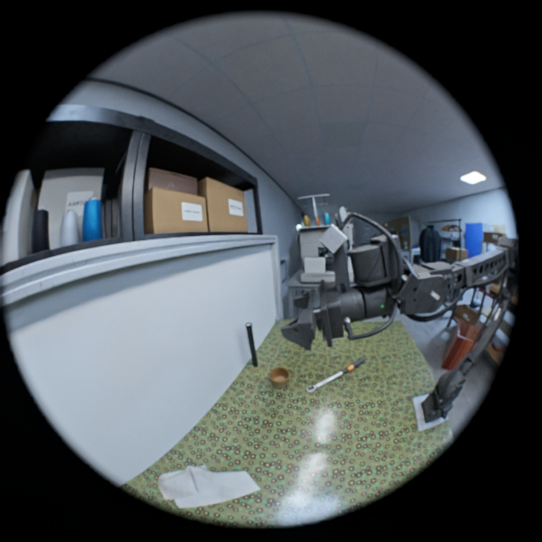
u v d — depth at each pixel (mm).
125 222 271
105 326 152
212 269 437
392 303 136
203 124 959
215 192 724
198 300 380
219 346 444
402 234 3104
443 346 598
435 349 659
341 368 469
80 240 249
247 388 453
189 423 253
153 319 252
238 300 564
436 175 1034
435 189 1563
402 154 1070
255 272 702
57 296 71
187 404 276
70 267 90
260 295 749
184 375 298
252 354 556
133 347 196
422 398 138
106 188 400
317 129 1137
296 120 1018
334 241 151
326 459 124
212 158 555
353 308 168
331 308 166
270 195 2659
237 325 550
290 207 4265
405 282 117
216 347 430
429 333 921
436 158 637
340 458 111
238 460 157
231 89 559
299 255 5293
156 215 424
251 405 371
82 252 106
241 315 580
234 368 510
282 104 783
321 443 184
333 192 3658
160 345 256
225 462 145
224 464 138
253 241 602
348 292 182
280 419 303
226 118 940
